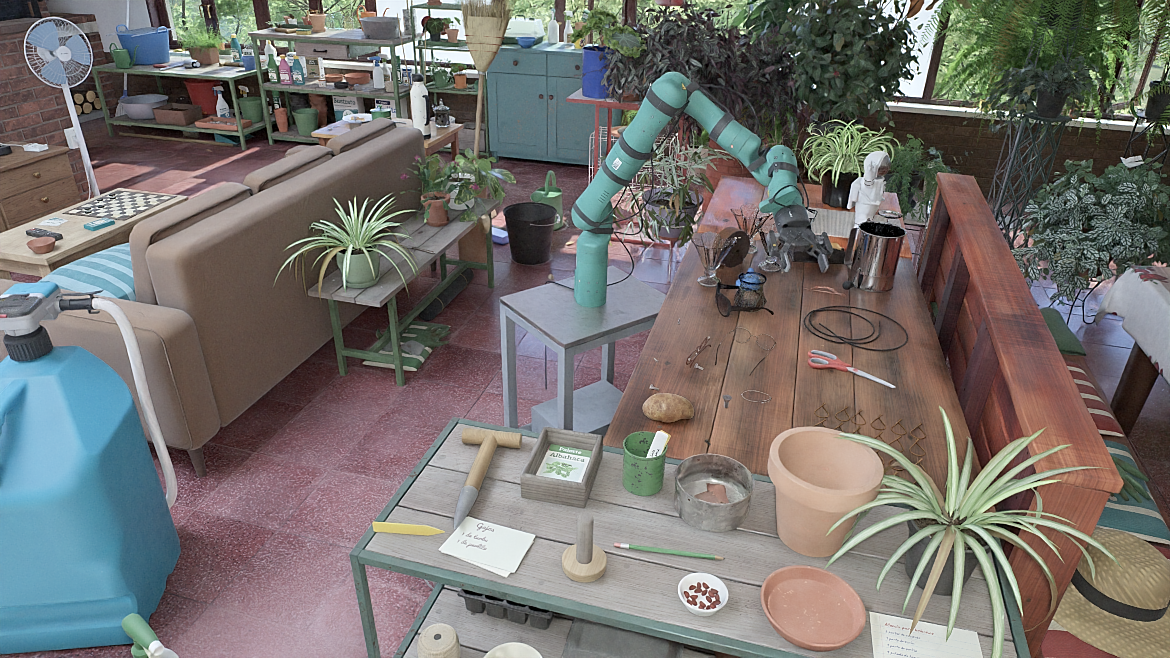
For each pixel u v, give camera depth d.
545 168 5.655
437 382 3.051
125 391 1.959
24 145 4.083
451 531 1.227
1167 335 2.026
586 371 3.145
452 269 4.018
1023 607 1.339
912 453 1.481
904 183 3.488
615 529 1.238
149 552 1.994
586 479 1.271
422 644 1.340
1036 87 3.465
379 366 3.116
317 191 2.802
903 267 2.289
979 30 4.556
